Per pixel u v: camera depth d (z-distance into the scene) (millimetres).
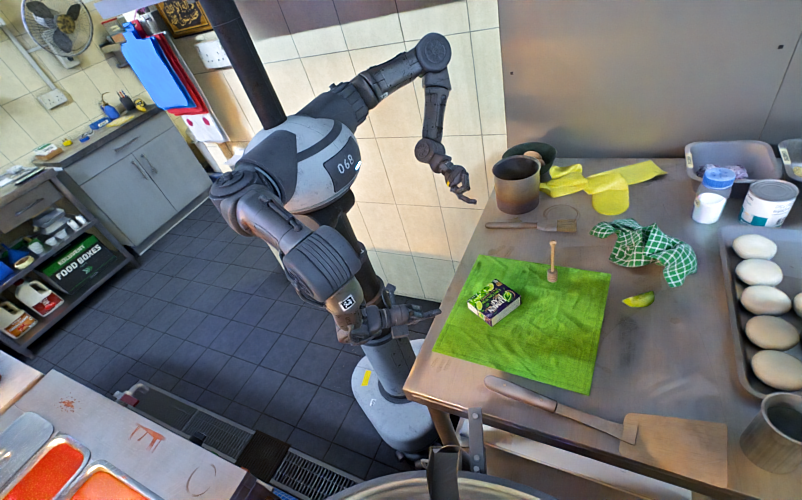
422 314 770
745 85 885
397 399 1364
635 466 576
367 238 1864
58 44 2622
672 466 528
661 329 698
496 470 953
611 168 1068
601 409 626
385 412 1348
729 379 611
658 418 581
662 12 856
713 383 613
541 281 841
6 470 844
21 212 2299
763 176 856
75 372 2291
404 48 1148
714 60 877
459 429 1046
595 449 590
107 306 2708
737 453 541
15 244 2589
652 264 805
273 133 734
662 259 741
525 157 1019
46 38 2674
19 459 857
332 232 528
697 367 636
